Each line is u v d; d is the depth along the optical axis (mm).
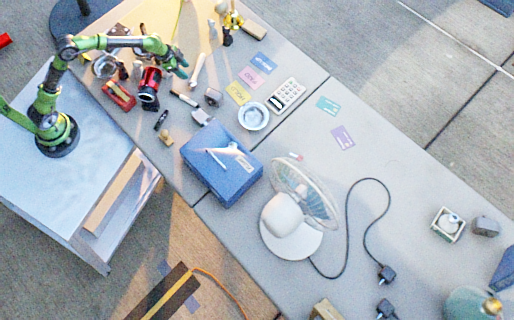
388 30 3198
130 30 2409
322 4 3336
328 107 2143
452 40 3133
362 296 1766
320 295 1774
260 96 2190
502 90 2938
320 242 1854
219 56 2311
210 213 1940
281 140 2078
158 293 2471
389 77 3021
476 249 1827
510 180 2669
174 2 2493
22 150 2208
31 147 2212
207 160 1954
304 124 2110
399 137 2057
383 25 3220
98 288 2506
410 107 2912
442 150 2769
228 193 1882
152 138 2117
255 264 1837
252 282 2477
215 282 2487
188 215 2661
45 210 2063
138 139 2118
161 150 2086
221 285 2470
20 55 3263
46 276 2551
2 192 2115
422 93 2954
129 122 2162
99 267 2388
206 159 1956
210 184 1905
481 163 2722
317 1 3352
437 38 3146
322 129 2093
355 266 1816
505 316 1721
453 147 2775
